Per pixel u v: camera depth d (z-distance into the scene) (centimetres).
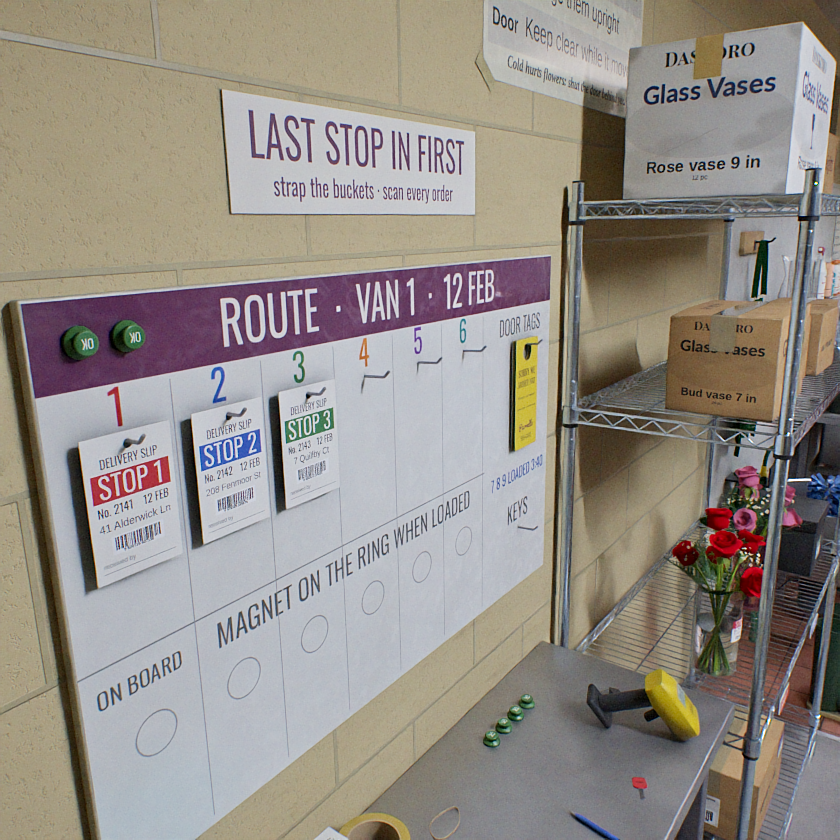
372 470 109.4
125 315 73.9
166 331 78.0
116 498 74.2
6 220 65.5
